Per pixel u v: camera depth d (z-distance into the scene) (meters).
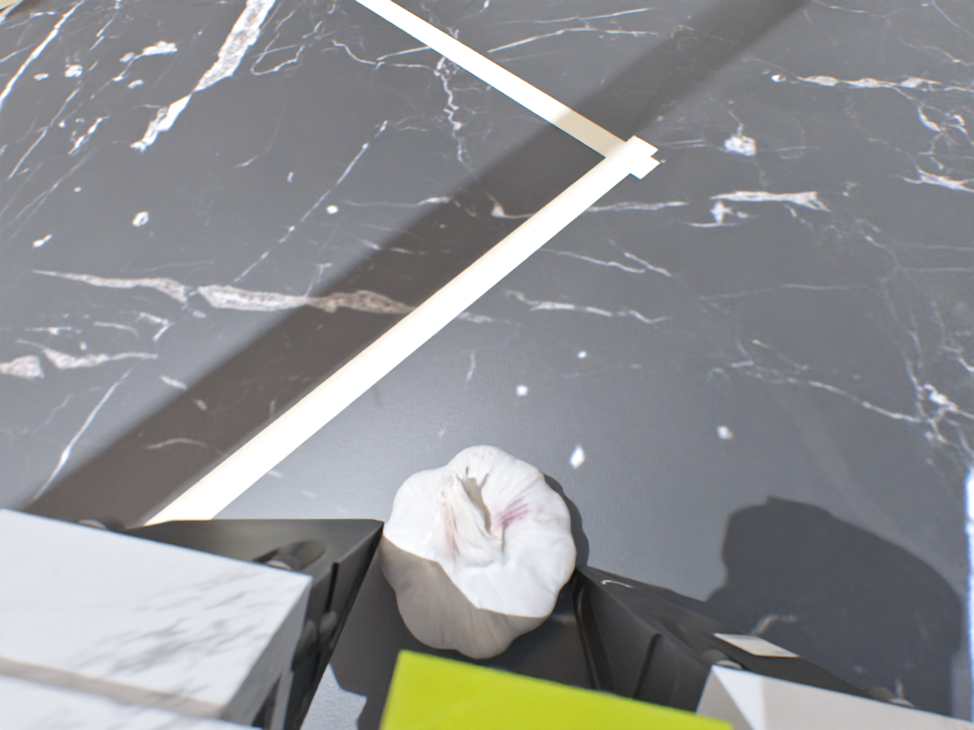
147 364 0.159
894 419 0.136
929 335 0.147
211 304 0.169
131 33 0.255
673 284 0.161
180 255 0.180
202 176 0.200
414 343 0.156
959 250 0.161
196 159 0.205
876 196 0.173
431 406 0.146
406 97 0.216
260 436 0.144
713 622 0.086
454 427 0.142
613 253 0.169
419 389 0.149
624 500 0.130
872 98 0.197
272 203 0.190
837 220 0.169
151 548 0.052
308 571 0.060
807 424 0.137
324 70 0.229
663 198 0.179
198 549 0.059
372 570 0.126
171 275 0.176
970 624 0.112
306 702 0.070
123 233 0.187
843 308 0.153
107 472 0.142
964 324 0.148
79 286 0.176
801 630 0.114
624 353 0.150
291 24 0.249
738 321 0.153
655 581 0.120
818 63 0.210
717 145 0.190
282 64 0.233
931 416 0.136
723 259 0.165
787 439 0.135
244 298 0.169
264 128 0.212
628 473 0.133
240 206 0.190
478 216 0.180
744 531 0.125
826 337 0.149
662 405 0.142
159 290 0.173
